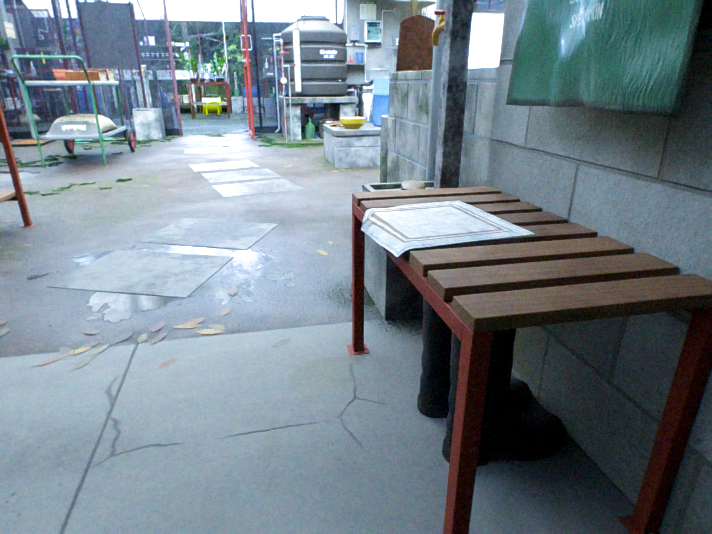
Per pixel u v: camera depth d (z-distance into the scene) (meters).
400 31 2.634
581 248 0.845
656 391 0.830
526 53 0.988
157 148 5.722
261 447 1.054
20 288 1.869
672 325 0.787
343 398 1.215
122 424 1.126
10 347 1.454
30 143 6.046
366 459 1.019
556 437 1.032
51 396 1.227
